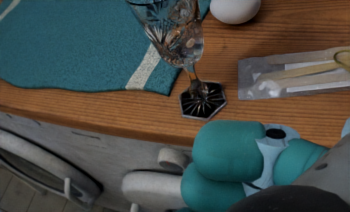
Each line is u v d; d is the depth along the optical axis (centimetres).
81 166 77.8
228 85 41.8
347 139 5.5
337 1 49.7
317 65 40.3
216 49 47.1
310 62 41.4
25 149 72.4
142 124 39.7
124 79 45.2
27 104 46.0
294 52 43.7
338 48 41.9
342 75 38.3
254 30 48.5
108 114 41.8
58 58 52.2
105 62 49.0
